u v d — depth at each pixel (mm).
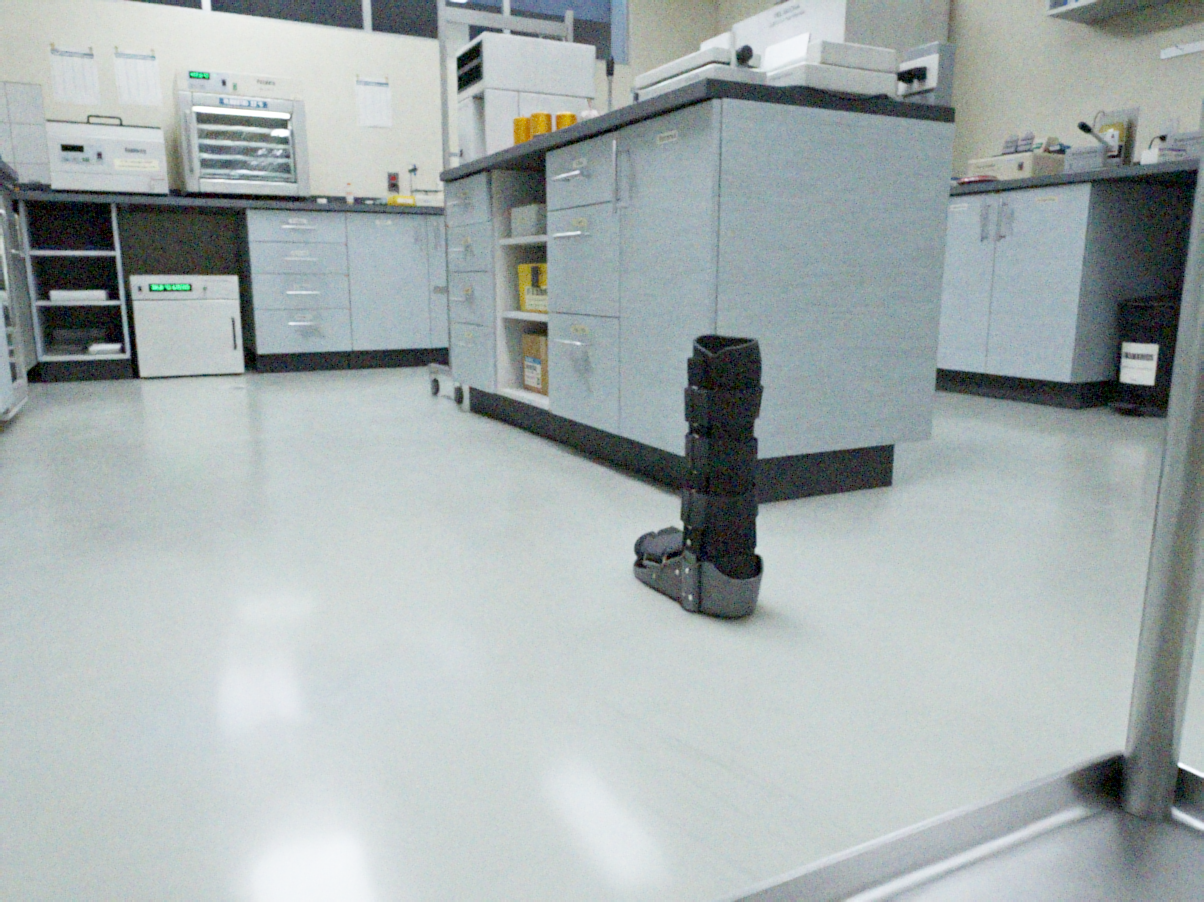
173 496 2090
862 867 359
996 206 3654
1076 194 3339
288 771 925
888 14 4379
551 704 1071
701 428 1308
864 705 1069
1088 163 3476
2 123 4587
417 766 934
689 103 1843
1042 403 3620
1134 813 417
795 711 1054
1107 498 2078
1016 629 1301
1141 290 3528
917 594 1445
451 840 811
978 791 890
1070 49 4017
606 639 1264
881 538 1757
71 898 735
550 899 734
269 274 4672
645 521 1878
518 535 1775
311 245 4742
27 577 1523
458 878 760
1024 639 1265
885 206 2022
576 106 3153
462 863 779
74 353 4527
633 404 2185
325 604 1398
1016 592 1455
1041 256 3491
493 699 1083
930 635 1279
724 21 6288
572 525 1847
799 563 1602
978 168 3935
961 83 4555
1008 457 2555
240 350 4689
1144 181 3308
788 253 1921
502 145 3056
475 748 970
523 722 1027
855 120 1941
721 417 1274
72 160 4183
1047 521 1881
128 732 1004
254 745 976
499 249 3004
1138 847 393
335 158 5355
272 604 1398
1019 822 402
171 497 2080
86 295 4369
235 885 751
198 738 991
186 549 1681
